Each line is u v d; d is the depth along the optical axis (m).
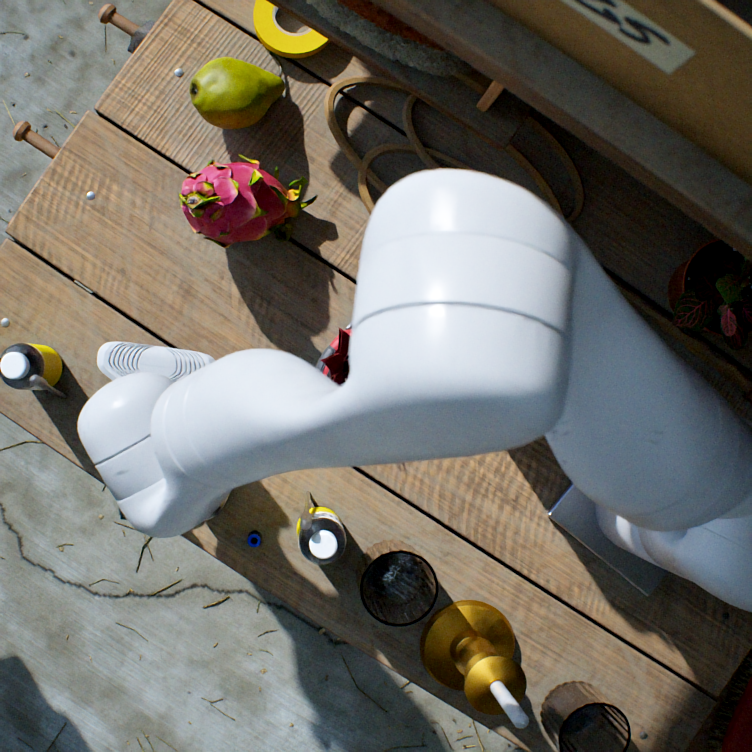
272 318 1.115
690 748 1.577
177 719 1.955
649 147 0.519
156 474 0.736
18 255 1.100
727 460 0.655
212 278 1.112
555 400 0.483
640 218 1.140
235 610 1.964
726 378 1.135
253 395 0.599
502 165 1.131
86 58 1.956
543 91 0.516
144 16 1.963
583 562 1.133
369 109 1.126
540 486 1.131
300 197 1.118
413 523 1.122
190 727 1.956
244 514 1.112
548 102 0.519
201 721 1.957
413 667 1.121
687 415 0.616
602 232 1.137
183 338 1.109
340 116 1.122
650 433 0.610
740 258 1.076
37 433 1.099
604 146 0.527
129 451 0.734
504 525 1.128
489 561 1.127
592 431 0.615
